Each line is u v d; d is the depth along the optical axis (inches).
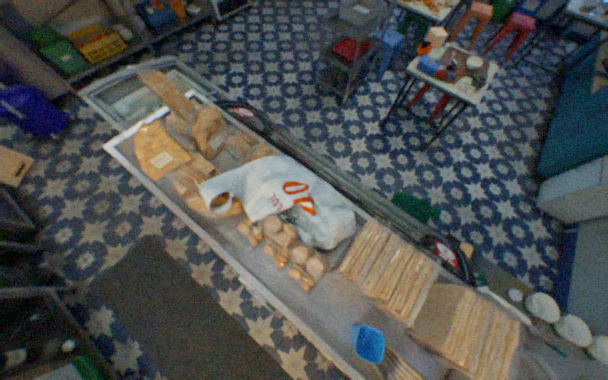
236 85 99.63
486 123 100.37
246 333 58.37
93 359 48.04
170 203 24.70
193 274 63.86
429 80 66.74
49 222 67.39
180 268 64.18
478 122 100.28
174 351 55.59
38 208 69.02
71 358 47.85
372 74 110.03
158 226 69.22
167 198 24.95
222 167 30.02
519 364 36.74
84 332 50.74
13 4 78.76
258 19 124.36
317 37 120.73
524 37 111.73
